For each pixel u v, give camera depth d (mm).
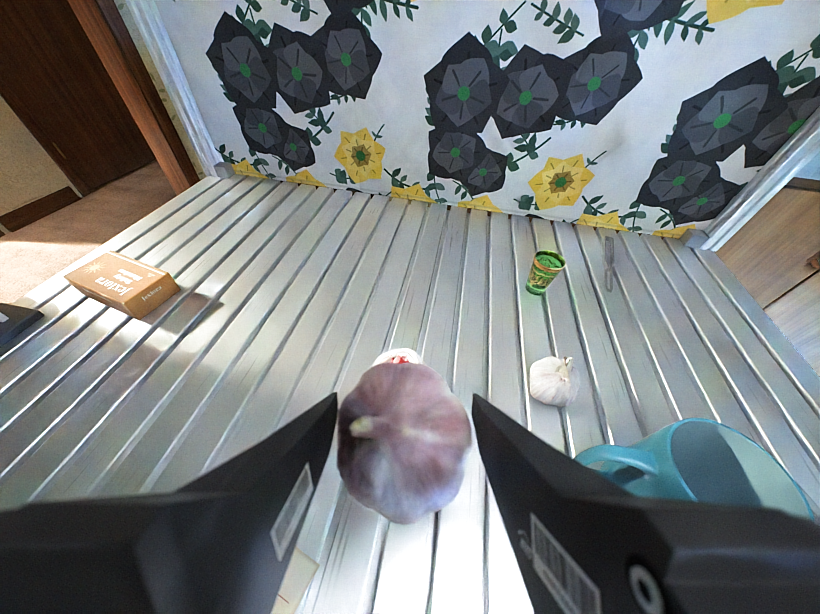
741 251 651
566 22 416
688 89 440
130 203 1944
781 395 369
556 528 65
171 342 380
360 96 535
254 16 483
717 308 469
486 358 400
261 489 68
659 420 340
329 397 113
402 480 97
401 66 491
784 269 657
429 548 262
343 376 372
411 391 108
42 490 271
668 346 413
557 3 405
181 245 517
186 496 55
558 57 444
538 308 451
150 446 297
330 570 241
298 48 502
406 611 227
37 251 1583
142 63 1166
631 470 250
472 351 392
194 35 519
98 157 2016
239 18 489
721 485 253
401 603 230
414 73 494
